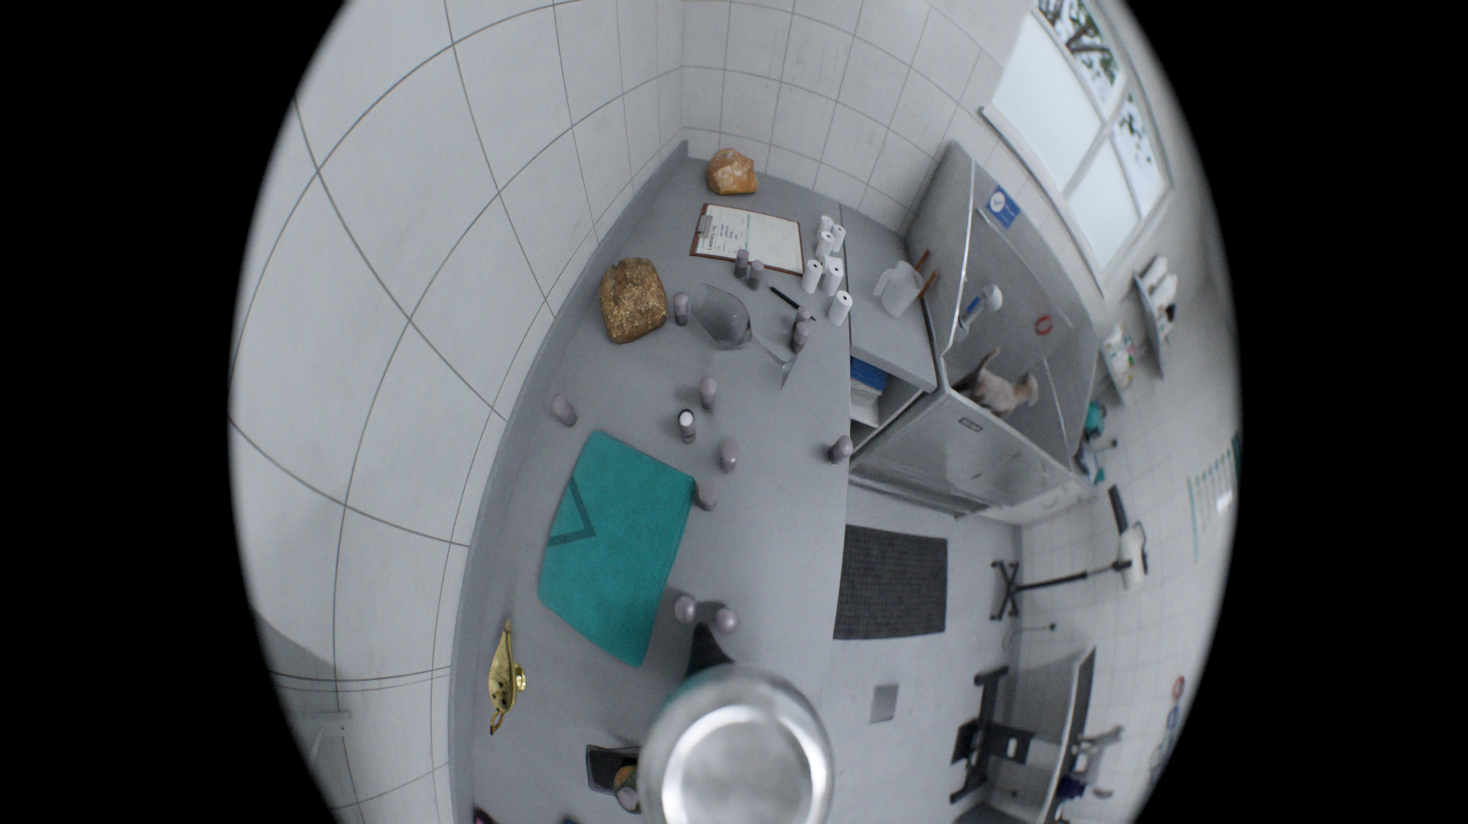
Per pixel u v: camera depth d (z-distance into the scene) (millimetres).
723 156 685
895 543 1324
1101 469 588
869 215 853
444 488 232
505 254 284
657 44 414
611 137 435
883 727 940
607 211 529
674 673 327
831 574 407
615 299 459
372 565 91
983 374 826
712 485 379
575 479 389
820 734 144
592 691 294
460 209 177
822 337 580
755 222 703
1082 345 549
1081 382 562
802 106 629
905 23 307
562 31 182
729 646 353
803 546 420
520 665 278
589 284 519
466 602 250
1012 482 781
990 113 349
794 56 507
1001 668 971
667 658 334
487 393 311
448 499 240
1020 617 1088
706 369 513
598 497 384
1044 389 823
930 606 1199
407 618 133
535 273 366
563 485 401
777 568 403
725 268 619
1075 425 594
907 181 691
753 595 385
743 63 555
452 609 229
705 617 365
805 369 542
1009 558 1342
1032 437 889
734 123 725
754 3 396
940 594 1227
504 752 201
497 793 153
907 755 856
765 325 569
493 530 329
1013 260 640
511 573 330
